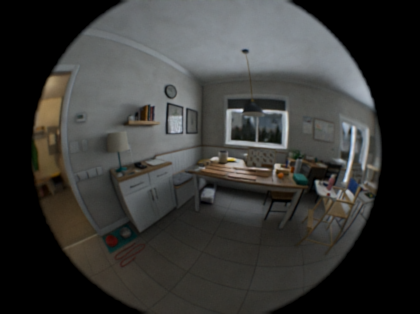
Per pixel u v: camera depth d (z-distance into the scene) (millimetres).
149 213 999
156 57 1076
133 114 1081
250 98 2073
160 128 1558
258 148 1426
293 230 782
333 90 784
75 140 426
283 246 610
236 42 853
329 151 1257
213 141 2686
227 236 978
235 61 1376
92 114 571
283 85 1595
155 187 1110
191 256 686
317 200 1137
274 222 1061
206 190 1909
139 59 844
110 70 565
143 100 1168
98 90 544
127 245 600
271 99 1848
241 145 2363
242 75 1880
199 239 941
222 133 2539
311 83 1143
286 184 836
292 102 1600
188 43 916
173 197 1401
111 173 820
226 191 2116
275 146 2085
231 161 1764
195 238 954
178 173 1879
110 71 572
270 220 1124
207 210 1520
